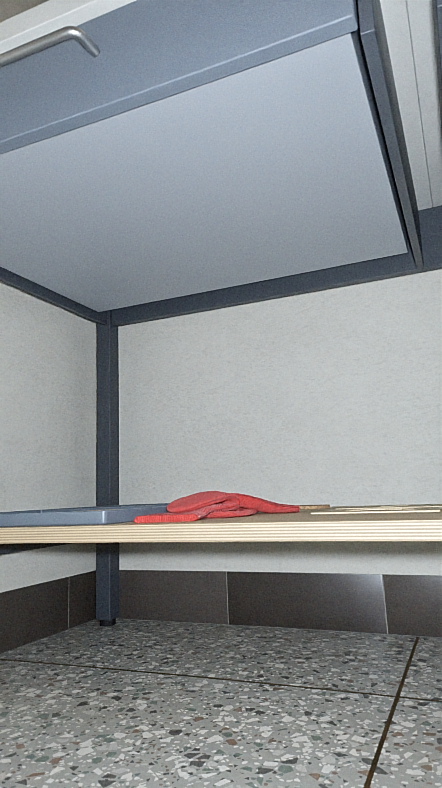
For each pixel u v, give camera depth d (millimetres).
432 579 969
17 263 939
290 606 1056
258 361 1155
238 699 702
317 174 711
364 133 634
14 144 613
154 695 728
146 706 692
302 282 1079
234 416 1158
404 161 724
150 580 1178
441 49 501
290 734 596
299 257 958
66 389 1191
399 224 854
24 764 556
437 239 991
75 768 543
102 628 1115
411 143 817
